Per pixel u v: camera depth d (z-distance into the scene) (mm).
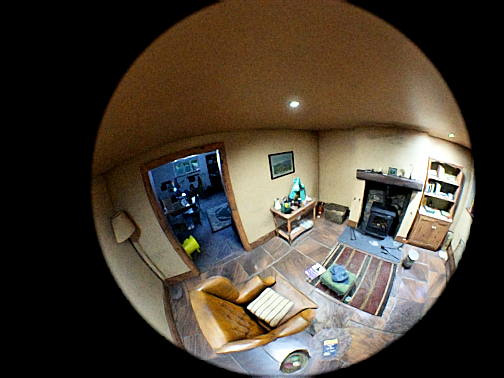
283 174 2376
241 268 1715
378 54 122
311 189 3181
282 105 811
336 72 320
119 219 344
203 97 406
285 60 265
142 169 756
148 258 759
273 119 1296
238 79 352
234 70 279
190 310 671
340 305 891
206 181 5767
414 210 1218
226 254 2021
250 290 873
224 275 1525
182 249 1280
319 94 596
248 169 1886
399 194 1687
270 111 947
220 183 5921
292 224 2643
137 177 716
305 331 627
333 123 1717
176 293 821
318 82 437
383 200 1861
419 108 318
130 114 136
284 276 1554
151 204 895
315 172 3172
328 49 185
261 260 1907
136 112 164
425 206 1129
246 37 129
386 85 290
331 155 2841
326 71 326
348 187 2714
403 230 1423
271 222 2425
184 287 1044
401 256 1172
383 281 947
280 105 807
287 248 2165
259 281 976
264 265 1794
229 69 264
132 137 303
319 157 3134
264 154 2034
